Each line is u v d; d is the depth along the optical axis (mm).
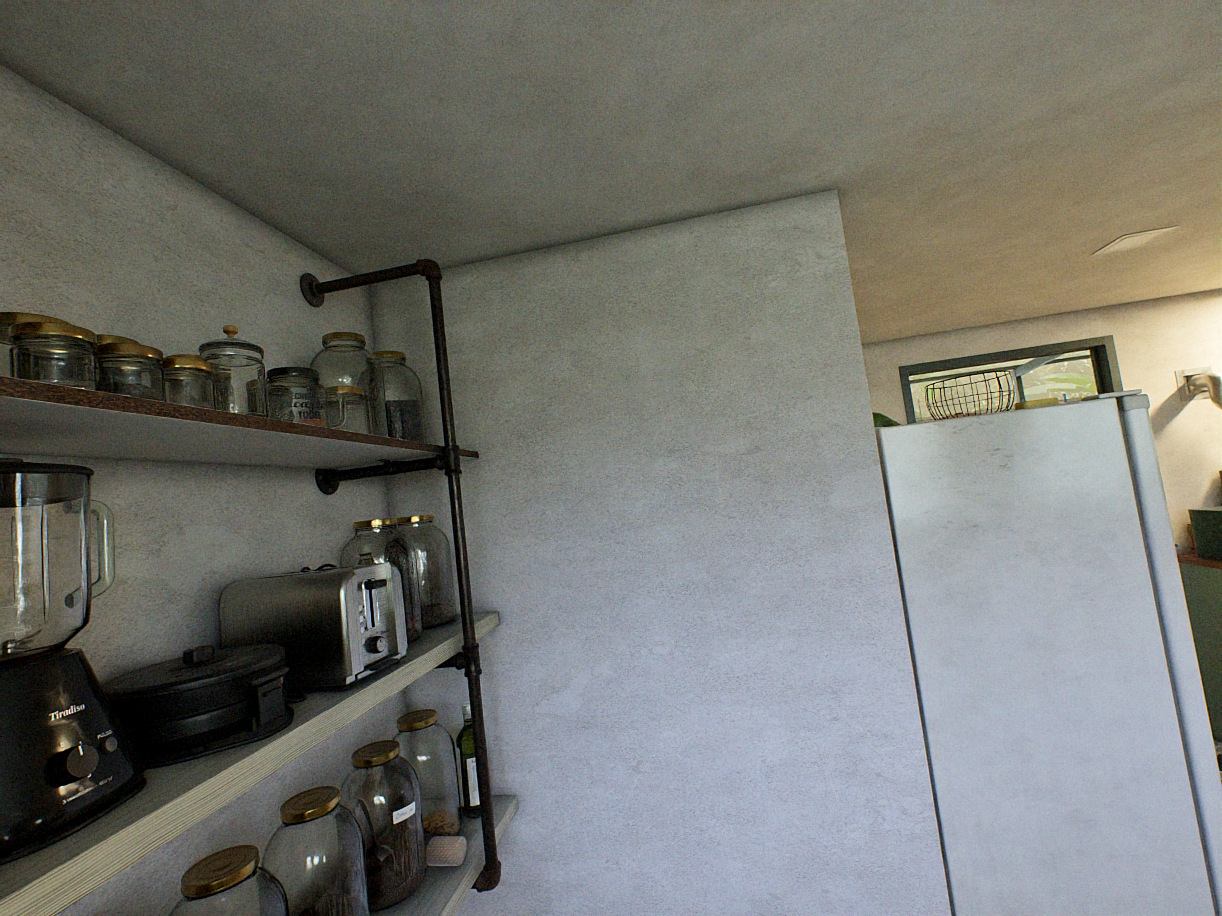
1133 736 1337
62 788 549
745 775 1374
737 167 1262
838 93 1056
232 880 782
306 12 764
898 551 1456
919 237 1775
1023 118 1206
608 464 1478
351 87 902
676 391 1456
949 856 1394
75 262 850
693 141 1148
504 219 1365
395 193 1205
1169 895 1307
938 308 2630
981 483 1426
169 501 947
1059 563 1385
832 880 1326
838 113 1114
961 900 1384
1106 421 1383
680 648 1419
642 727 1425
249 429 763
